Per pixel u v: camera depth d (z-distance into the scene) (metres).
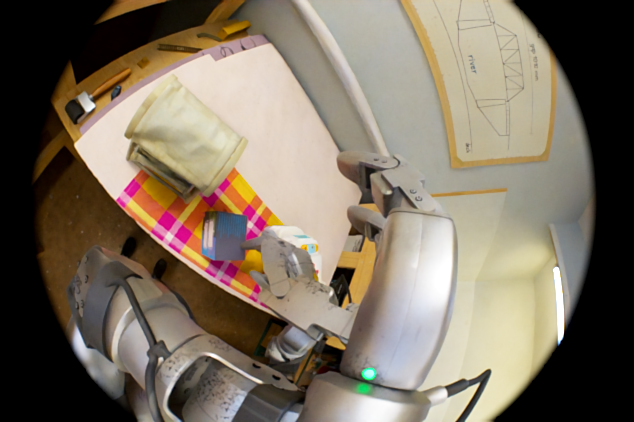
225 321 1.161
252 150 0.471
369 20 0.381
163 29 0.516
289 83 0.590
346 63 0.491
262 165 0.495
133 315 0.054
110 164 0.202
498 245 0.797
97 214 0.574
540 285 0.648
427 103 0.519
